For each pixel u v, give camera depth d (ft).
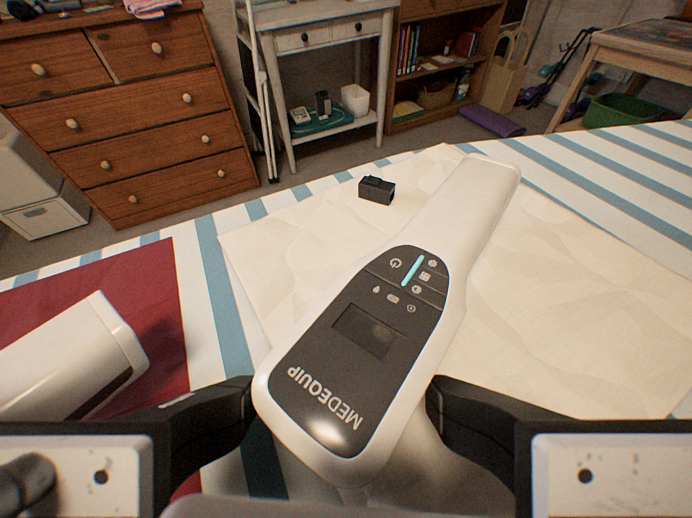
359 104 5.757
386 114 6.438
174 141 4.500
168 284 0.724
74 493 0.170
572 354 0.551
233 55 5.185
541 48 7.046
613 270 0.666
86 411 0.442
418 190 0.897
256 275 0.718
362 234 0.788
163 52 3.712
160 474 0.191
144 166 4.571
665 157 0.938
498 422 0.294
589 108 5.154
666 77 3.880
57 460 0.171
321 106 5.849
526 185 0.889
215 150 4.864
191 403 0.308
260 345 0.606
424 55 6.624
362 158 6.199
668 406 0.485
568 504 0.169
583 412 0.487
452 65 6.113
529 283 0.658
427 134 6.686
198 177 5.068
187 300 0.690
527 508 0.187
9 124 4.587
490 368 0.544
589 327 0.584
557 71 6.488
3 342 0.646
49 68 3.388
